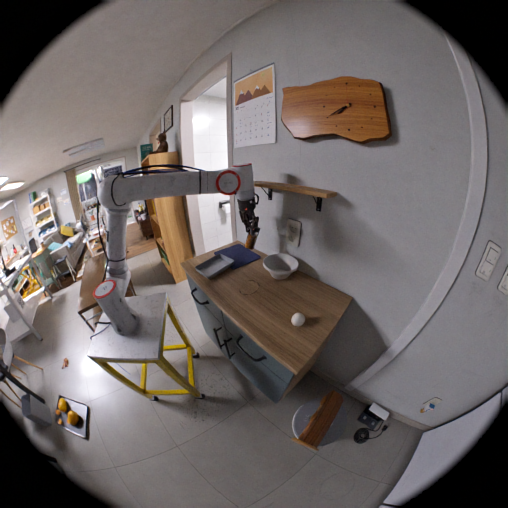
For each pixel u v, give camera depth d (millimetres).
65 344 828
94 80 391
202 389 885
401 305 455
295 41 294
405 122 252
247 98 613
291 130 520
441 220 280
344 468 280
